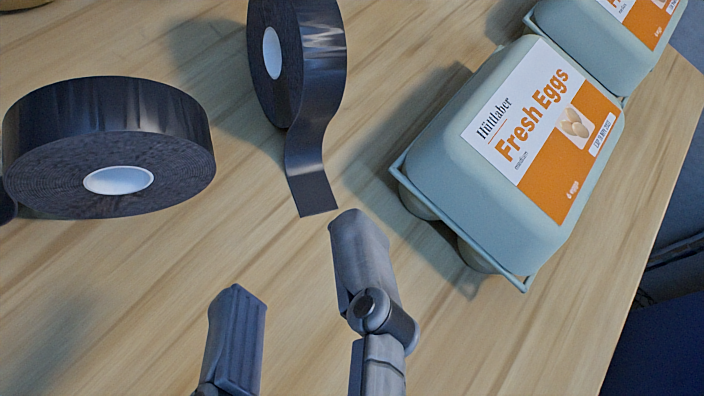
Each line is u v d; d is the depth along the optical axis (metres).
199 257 0.269
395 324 0.124
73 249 0.249
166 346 0.246
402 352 0.123
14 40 0.282
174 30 0.323
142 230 0.264
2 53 0.276
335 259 0.145
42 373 0.223
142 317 0.247
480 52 0.424
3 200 0.240
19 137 0.195
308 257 0.292
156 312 0.250
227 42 0.334
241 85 0.324
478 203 0.280
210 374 0.146
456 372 0.295
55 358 0.227
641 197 0.421
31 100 0.197
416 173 0.292
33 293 0.235
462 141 0.277
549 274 0.351
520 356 0.315
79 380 0.227
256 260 0.280
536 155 0.292
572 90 0.330
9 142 0.199
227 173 0.295
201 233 0.275
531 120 0.303
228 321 0.158
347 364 0.274
